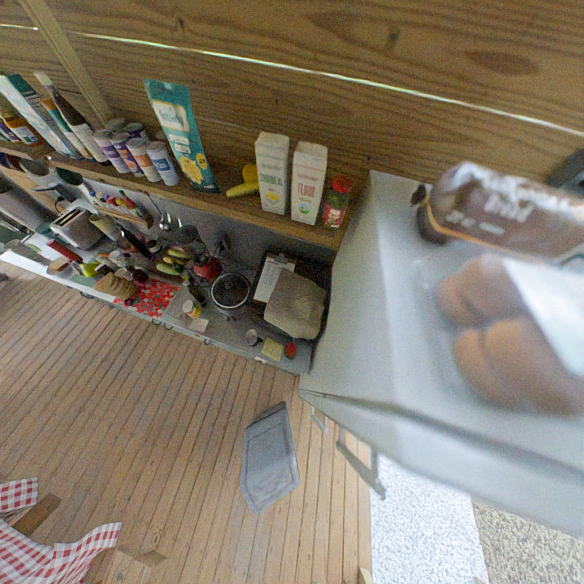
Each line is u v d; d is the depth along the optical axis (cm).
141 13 41.7
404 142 46.9
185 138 46.7
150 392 154.7
